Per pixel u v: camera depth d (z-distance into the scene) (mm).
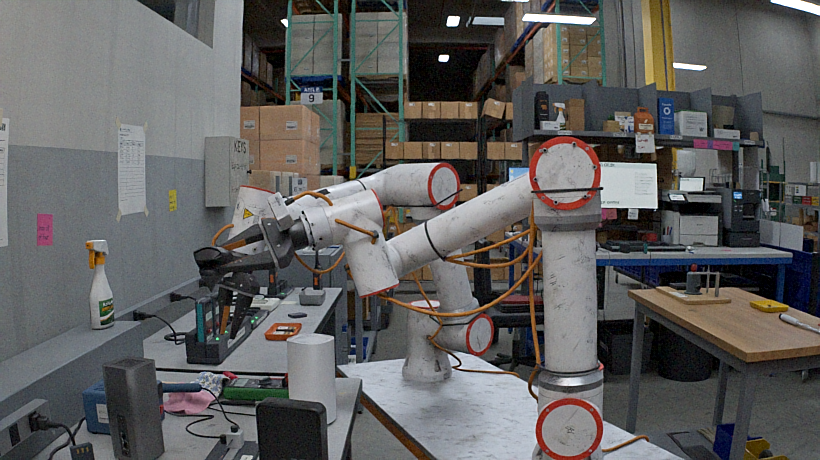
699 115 4503
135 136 1929
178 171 2349
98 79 1635
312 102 13160
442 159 8139
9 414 944
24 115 1255
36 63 1282
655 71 9137
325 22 13039
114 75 1740
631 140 5105
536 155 1012
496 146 7952
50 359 1200
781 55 16707
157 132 2120
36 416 977
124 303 1860
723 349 1918
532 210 1155
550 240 1043
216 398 1347
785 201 8647
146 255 2045
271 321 2304
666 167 5036
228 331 1866
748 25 16645
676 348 4312
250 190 1300
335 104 13177
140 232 1994
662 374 4440
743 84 16825
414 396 1695
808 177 17048
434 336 1741
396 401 1654
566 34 13221
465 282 1705
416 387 1772
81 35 1499
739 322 2160
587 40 13232
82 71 1532
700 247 4502
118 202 1818
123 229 1859
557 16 10185
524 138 4937
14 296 1234
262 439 1070
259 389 1437
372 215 1176
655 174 4557
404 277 8116
